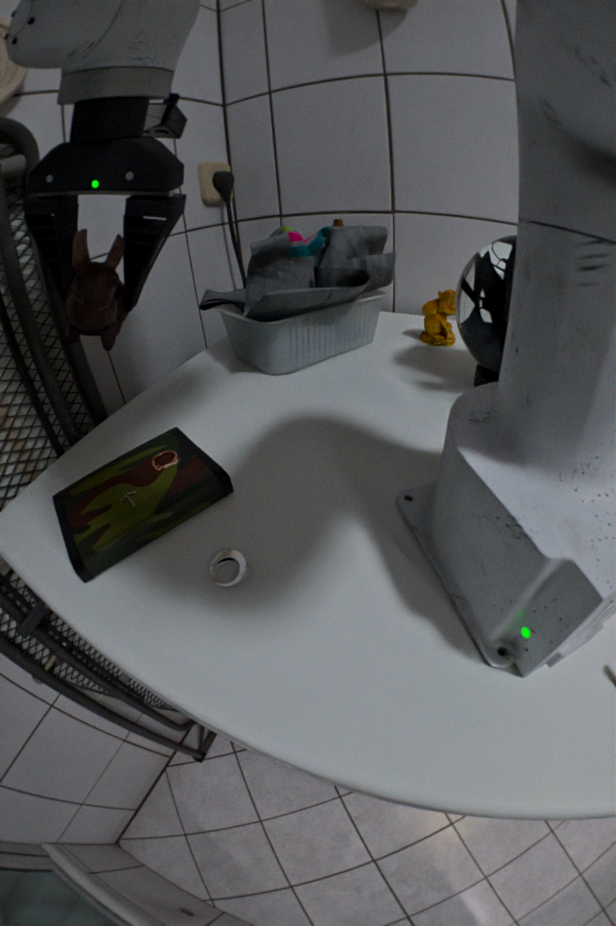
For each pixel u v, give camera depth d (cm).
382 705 13.8
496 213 41.9
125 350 45.7
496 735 11.7
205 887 39.9
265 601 18.6
